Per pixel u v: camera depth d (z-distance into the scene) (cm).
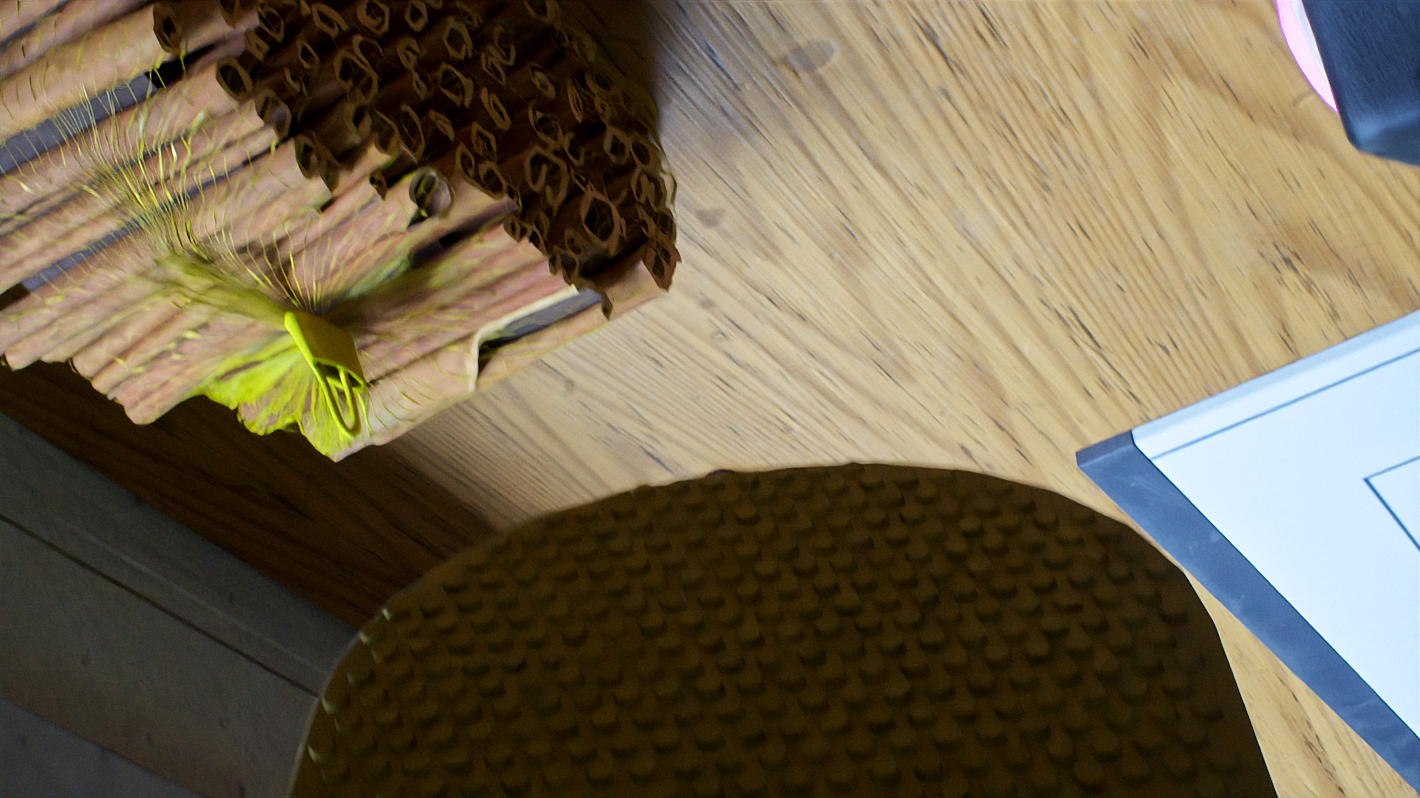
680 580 22.3
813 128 41.3
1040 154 42.4
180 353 35.6
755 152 41.8
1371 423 51.2
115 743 47.9
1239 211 44.4
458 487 51.7
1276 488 53.6
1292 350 49.0
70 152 31.7
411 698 20.9
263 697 53.5
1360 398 50.2
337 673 21.6
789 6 38.4
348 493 51.6
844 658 20.6
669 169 39.6
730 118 40.9
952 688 19.9
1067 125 41.7
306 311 34.7
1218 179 43.4
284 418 38.3
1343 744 69.5
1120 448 51.4
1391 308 47.8
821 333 47.2
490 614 22.1
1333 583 58.4
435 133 34.3
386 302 35.6
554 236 36.2
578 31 38.4
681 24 38.6
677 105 40.5
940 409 50.2
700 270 45.0
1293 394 49.9
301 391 37.6
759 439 50.7
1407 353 48.7
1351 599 59.3
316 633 56.5
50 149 32.1
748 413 49.8
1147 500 53.5
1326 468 52.9
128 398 36.6
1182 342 48.4
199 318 34.6
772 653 20.8
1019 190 43.3
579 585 22.4
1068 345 48.2
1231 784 18.0
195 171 32.0
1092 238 44.9
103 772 43.0
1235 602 58.8
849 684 20.2
